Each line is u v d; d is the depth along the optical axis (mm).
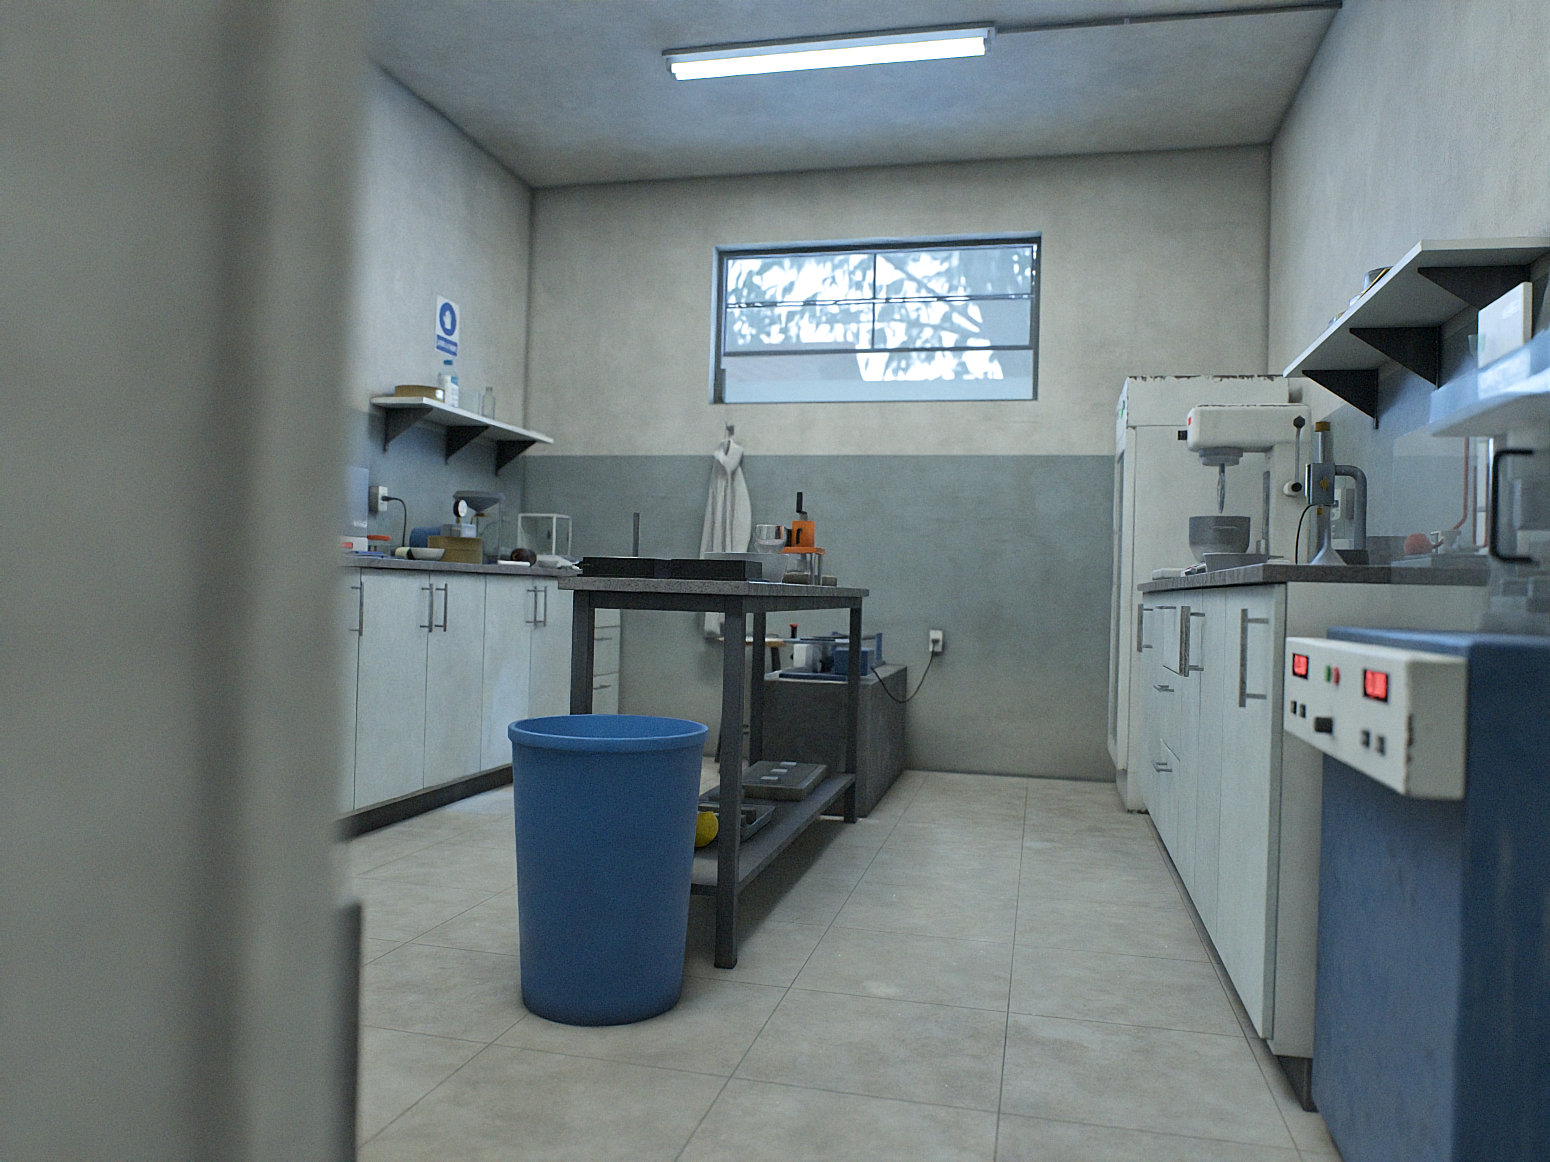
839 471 5355
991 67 4291
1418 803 1300
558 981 2078
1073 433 5101
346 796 3386
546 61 4345
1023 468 5151
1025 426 5152
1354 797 1567
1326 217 3893
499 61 4353
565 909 2066
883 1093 1830
